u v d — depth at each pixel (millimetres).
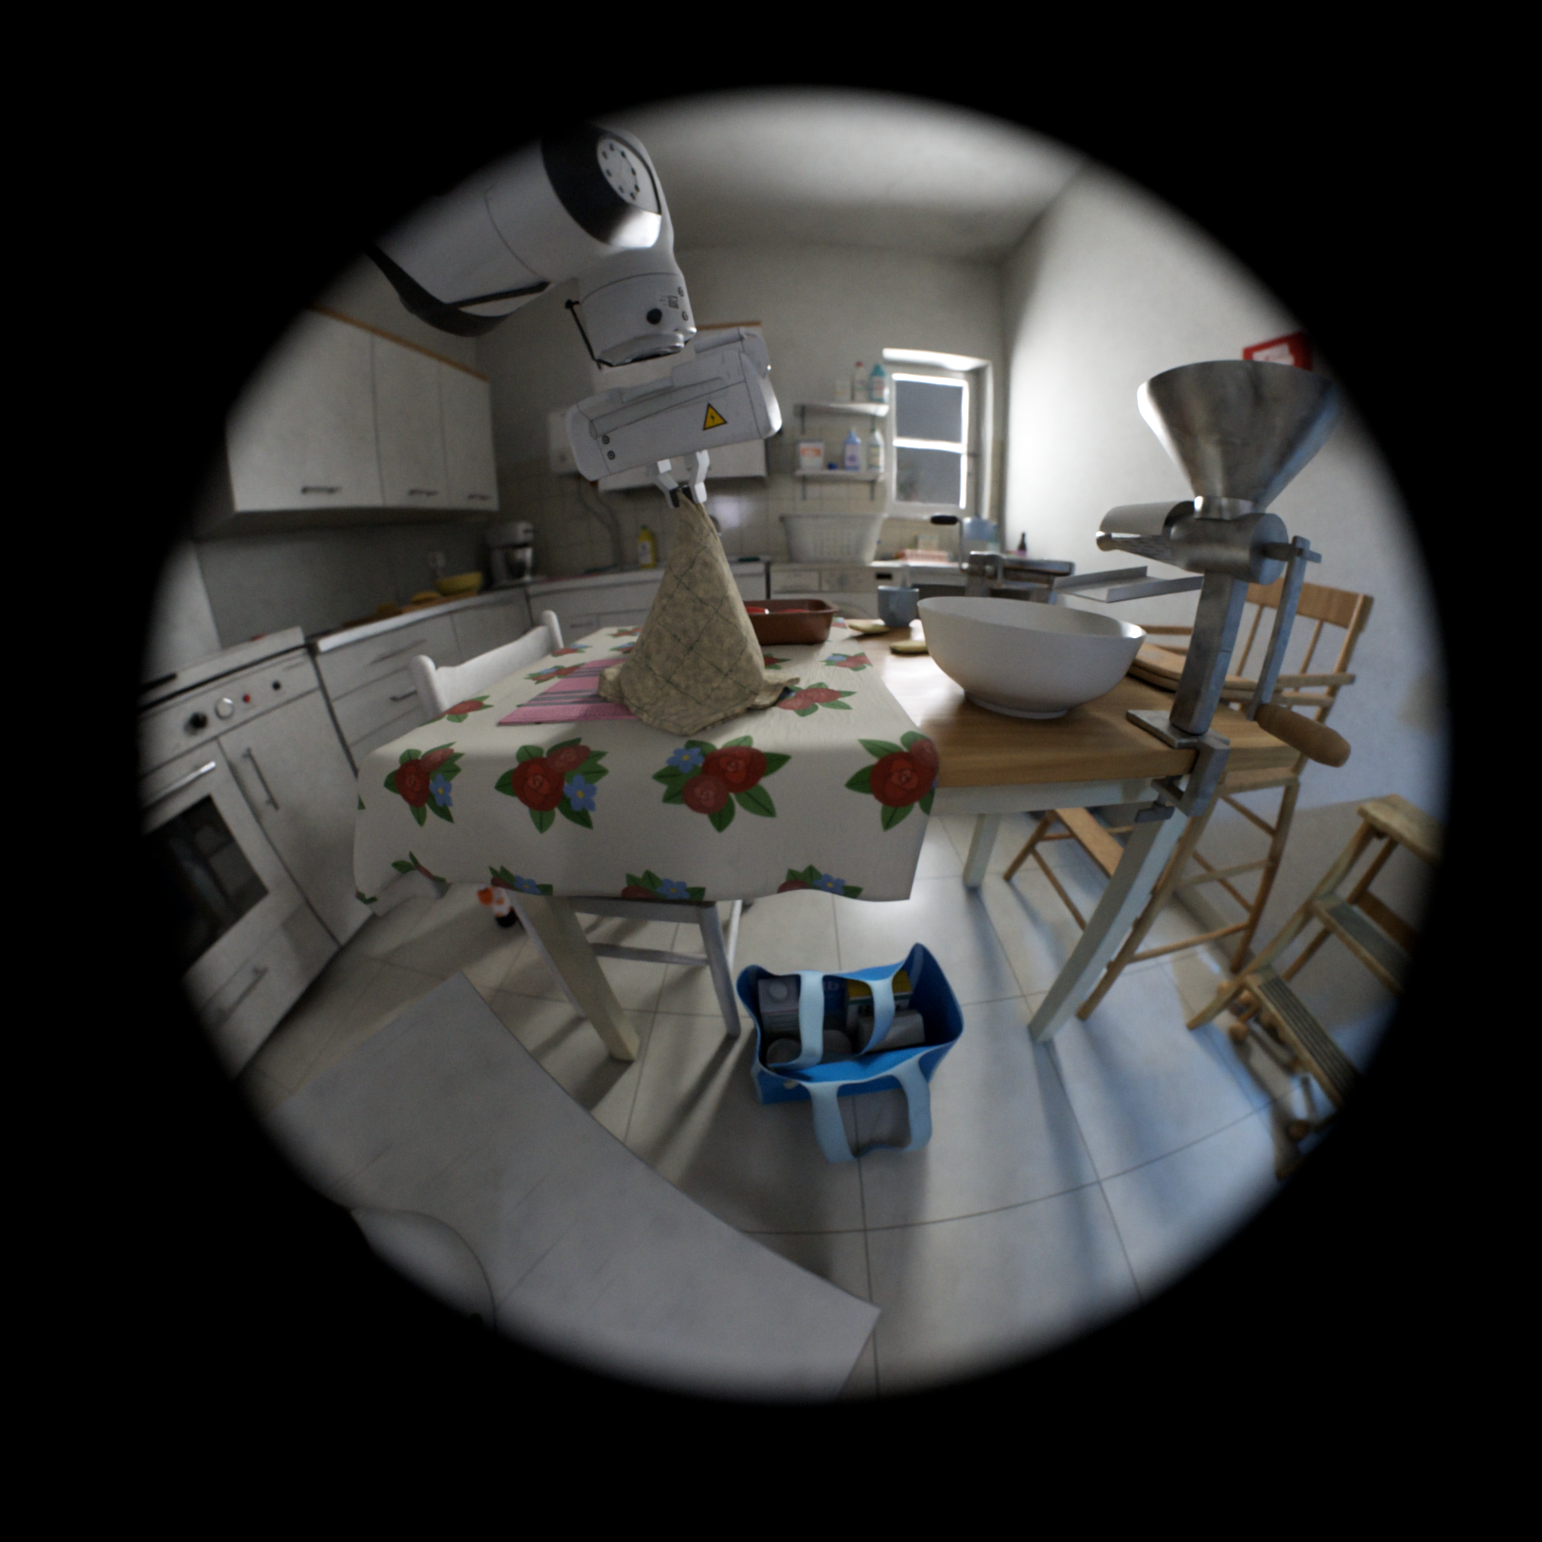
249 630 808
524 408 1814
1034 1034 729
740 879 378
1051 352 1335
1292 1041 418
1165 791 372
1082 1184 454
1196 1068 575
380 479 1045
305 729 741
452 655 1324
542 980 889
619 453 322
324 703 801
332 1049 587
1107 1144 504
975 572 812
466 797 330
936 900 1141
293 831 691
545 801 334
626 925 1073
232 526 625
